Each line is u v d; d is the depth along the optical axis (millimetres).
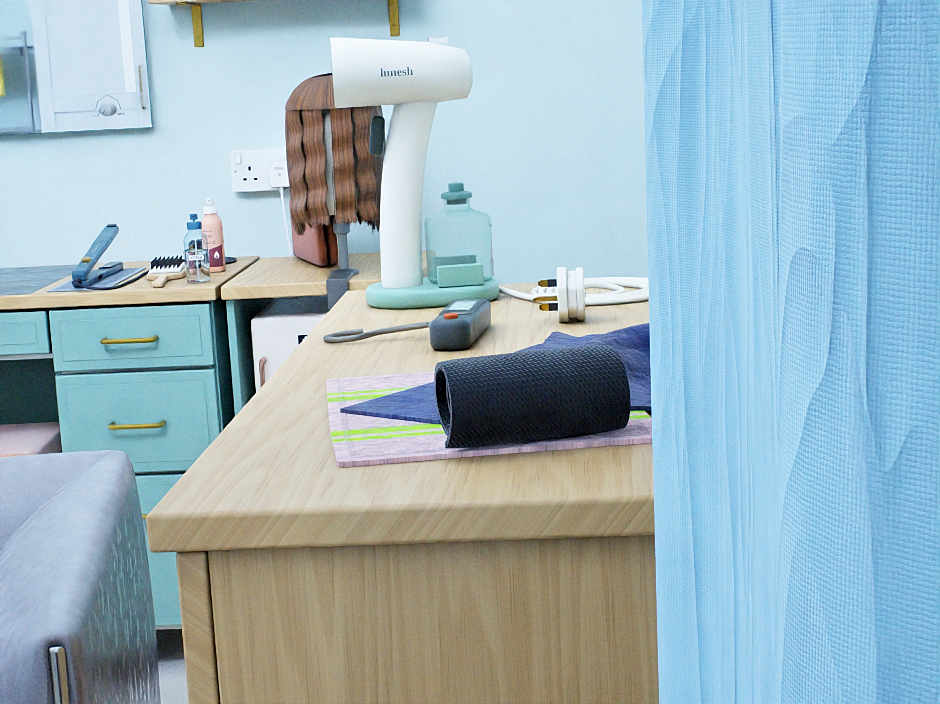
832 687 338
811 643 344
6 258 3711
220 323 3291
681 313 705
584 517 976
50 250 3702
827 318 330
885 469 320
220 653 1015
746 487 658
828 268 328
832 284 327
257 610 1009
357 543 987
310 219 3321
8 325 3238
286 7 3583
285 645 1012
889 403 318
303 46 3595
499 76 3584
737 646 685
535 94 3586
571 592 997
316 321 3257
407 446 1108
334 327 1626
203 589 1011
